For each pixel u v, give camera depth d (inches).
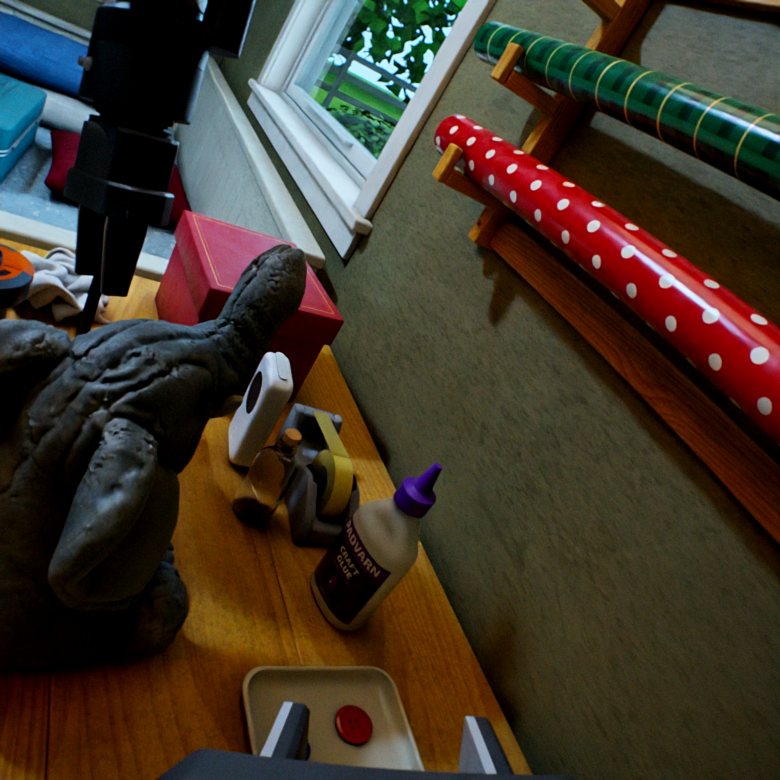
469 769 6.45
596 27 23.19
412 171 33.18
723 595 14.59
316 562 20.98
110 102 14.96
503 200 20.69
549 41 19.89
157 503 11.95
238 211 49.99
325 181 40.02
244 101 71.93
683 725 14.46
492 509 22.60
